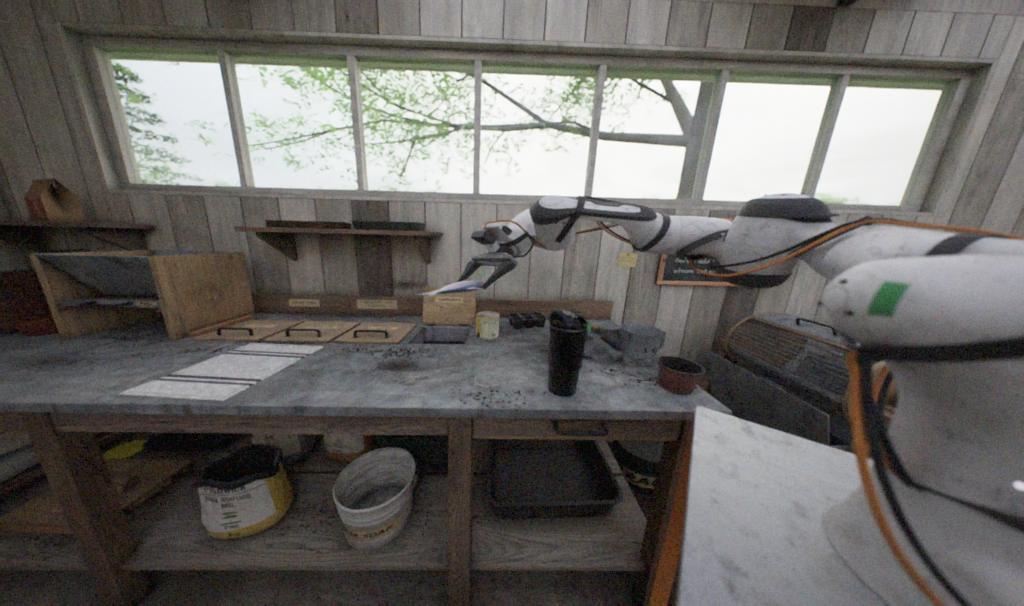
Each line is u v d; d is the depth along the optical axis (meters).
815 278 1.138
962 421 0.200
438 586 0.759
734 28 0.924
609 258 1.106
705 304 1.159
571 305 1.109
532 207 0.593
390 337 0.838
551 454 1.040
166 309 0.770
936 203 1.073
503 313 1.113
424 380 0.611
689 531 0.281
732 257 0.487
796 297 1.157
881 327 0.204
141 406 0.505
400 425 0.569
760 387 0.853
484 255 0.648
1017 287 0.168
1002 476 0.188
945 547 0.209
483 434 0.578
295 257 1.074
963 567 0.201
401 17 0.904
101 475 0.628
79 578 0.757
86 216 1.039
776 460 0.377
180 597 0.723
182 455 0.996
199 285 0.849
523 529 0.772
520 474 0.948
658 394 0.579
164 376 0.593
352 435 0.957
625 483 0.927
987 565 0.194
